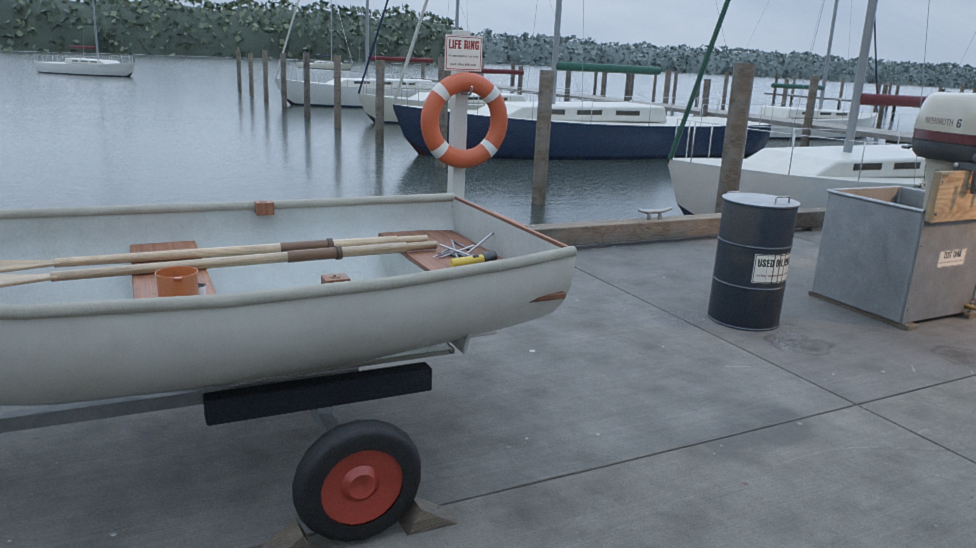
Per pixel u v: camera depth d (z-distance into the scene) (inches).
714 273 165.12
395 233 125.06
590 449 107.79
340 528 82.01
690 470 103.25
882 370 141.66
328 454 78.79
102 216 108.93
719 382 132.99
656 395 126.58
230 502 90.92
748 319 159.60
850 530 90.81
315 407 94.21
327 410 95.73
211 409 88.24
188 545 82.53
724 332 158.63
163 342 72.22
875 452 110.23
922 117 165.90
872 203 169.37
